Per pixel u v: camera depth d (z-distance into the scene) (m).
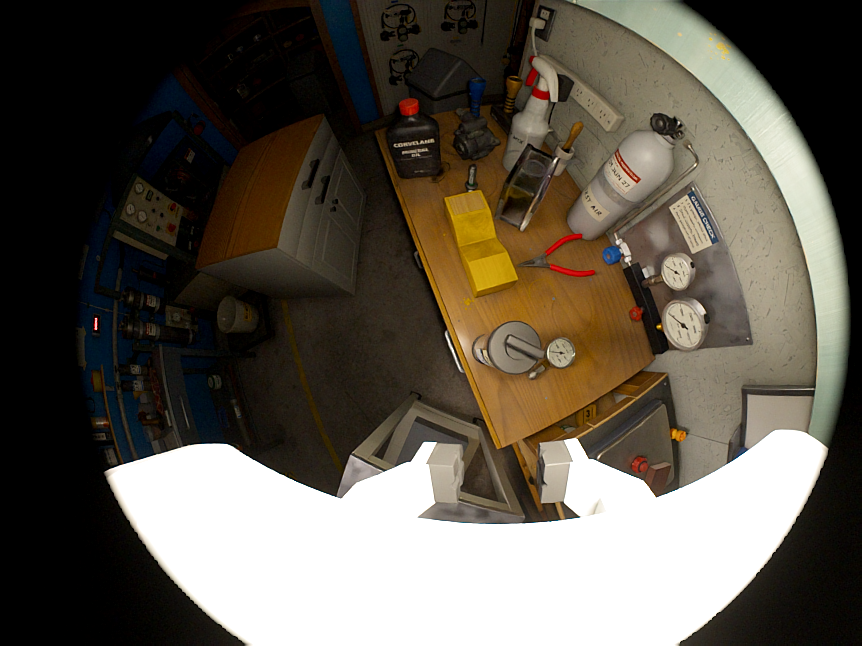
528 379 0.499
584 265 0.539
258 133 1.633
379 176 1.535
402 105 0.333
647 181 0.286
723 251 0.237
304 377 1.333
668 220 0.341
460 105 1.074
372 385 1.349
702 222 0.261
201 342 1.149
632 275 0.426
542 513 0.958
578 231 0.529
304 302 1.396
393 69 1.034
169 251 0.504
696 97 0.121
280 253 0.705
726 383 0.283
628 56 0.171
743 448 0.197
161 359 0.483
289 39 0.732
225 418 1.002
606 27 0.140
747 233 0.172
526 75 0.459
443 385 1.366
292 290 1.194
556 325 0.517
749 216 0.154
